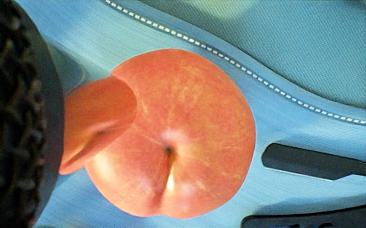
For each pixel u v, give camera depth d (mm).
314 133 252
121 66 196
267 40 248
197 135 179
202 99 180
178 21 245
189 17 247
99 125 85
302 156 250
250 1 245
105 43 247
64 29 247
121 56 248
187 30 245
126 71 190
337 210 256
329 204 258
